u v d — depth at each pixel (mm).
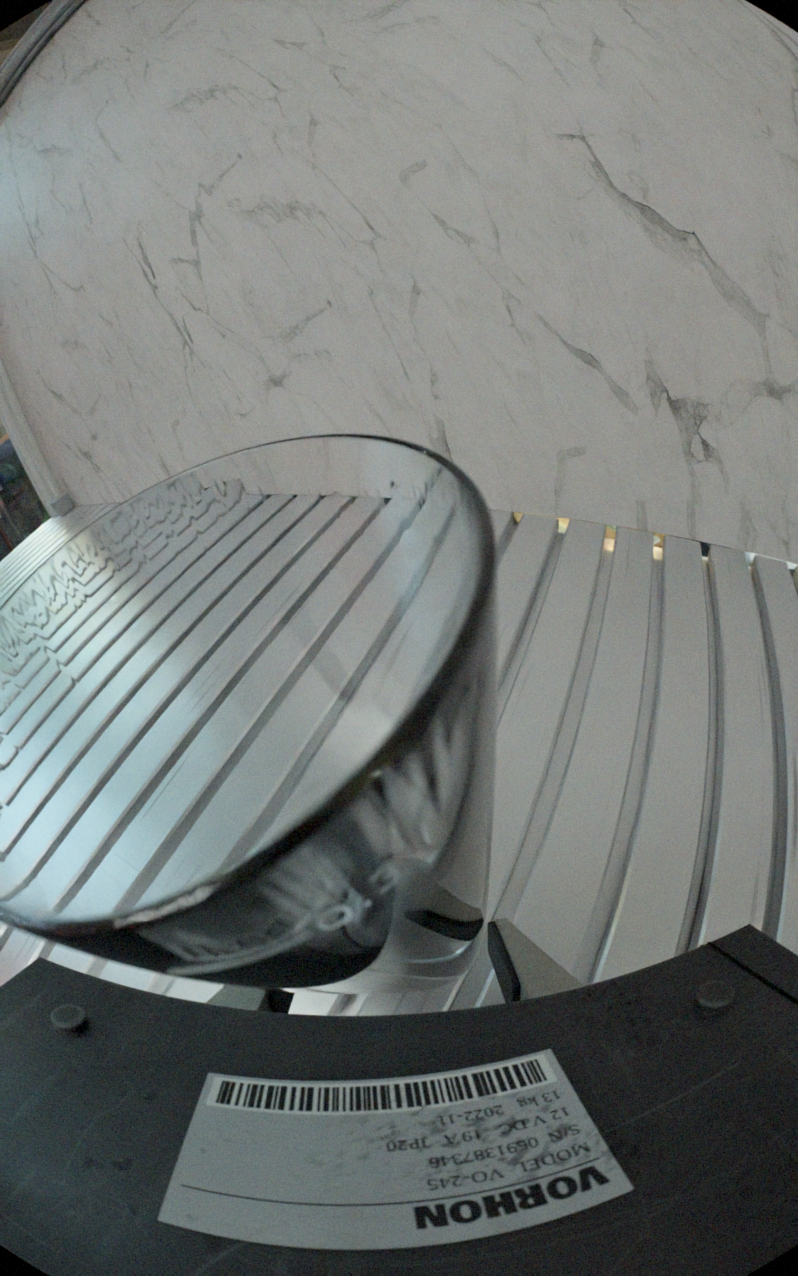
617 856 156
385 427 332
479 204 178
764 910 109
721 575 241
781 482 206
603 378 230
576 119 109
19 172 179
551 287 203
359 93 130
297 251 242
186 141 172
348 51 99
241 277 272
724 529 252
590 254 176
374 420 331
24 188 203
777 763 159
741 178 89
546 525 313
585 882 142
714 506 246
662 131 92
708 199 113
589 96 92
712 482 236
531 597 265
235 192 211
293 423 367
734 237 122
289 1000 81
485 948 142
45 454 633
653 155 108
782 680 177
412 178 177
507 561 290
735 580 235
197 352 346
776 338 150
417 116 138
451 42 83
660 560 280
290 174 192
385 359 288
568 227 169
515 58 84
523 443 290
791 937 96
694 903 131
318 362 311
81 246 276
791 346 146
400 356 282
